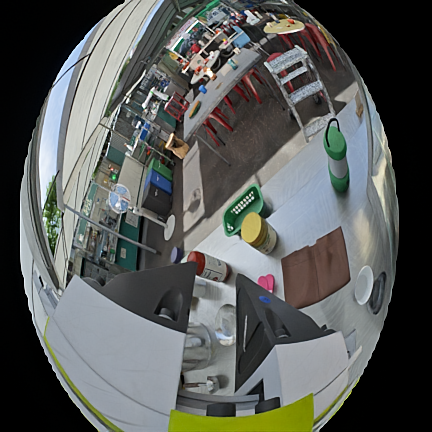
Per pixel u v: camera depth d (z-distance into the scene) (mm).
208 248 815
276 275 473
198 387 559
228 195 2052
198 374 586
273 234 484
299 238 440
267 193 621
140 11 922
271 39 2160
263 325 52
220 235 773
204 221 2301
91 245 4920
